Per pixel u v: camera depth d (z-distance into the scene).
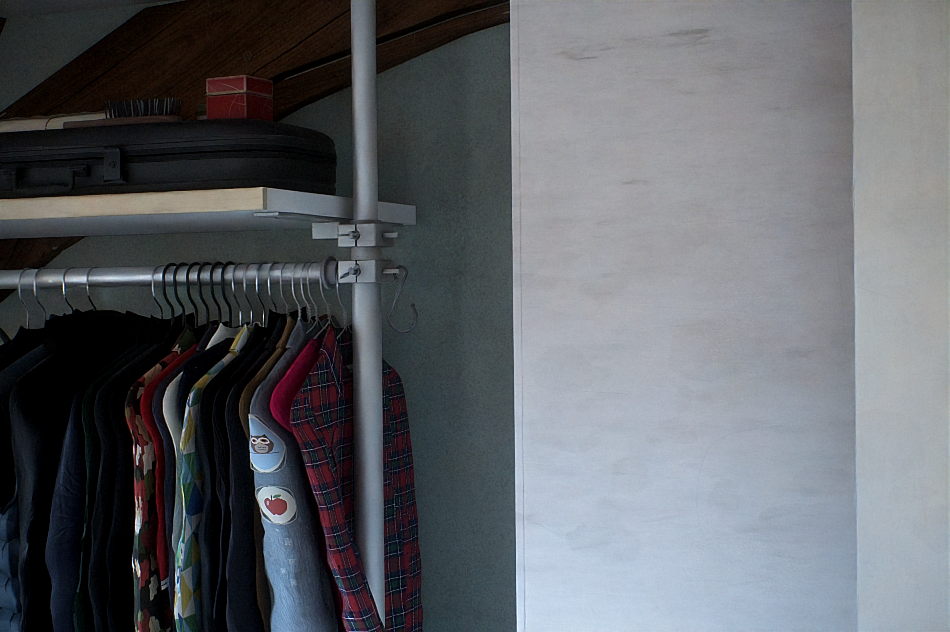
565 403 1.908
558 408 1.912
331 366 2.412
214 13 2.874
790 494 1.802
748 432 1.821
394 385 2.643
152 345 2.550
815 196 1.788
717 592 1.837
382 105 2.782
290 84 2.817
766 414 1.812
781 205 1.803
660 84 1.858
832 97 1.779
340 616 2.373
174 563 2.382
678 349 1.852
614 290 1.883
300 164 2.431
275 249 2.871
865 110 1.648
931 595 1.632
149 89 2.931
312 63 2.806
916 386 1.635
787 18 1.798
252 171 2.380
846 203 1.774
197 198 2.288
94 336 2.601
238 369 2.387
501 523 2.701
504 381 2.696
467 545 2.727
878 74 1.644
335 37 2.776
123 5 2.991
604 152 1.886
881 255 1.645
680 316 1.851
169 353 2.506
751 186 1.816
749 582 1.822
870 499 1.650
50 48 3.064
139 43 2.938
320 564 2.330
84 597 2.418
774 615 1.811
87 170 2.470
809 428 1.793
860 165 1.650
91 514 2.422
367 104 2.442
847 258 1.774
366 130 2.442
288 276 2.499
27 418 2.451
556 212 1.911
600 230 1.889
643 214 1.867
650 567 1.868
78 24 3.037
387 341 2.783
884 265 1.644
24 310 3.095
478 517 2.718
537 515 1.924
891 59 1.640
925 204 1.630
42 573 2.476
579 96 1.898
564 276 1.907
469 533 2.725
